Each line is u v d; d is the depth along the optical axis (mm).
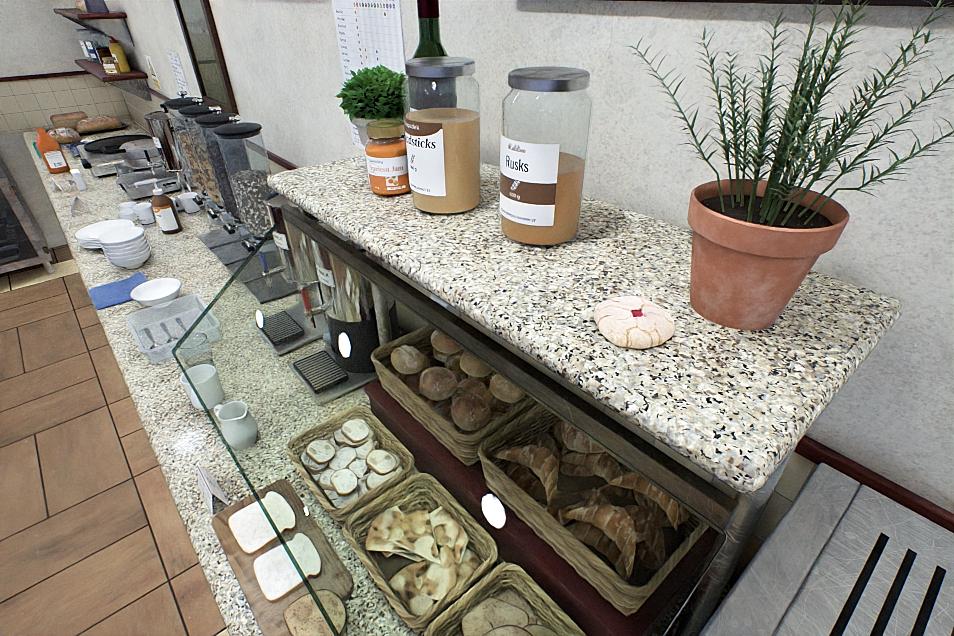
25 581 1823
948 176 494
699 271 490
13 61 3573
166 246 2088
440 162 690
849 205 565
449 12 928
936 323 545
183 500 1057
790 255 421
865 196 551
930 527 554
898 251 547
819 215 469
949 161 489
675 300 538
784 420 390
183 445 1183
